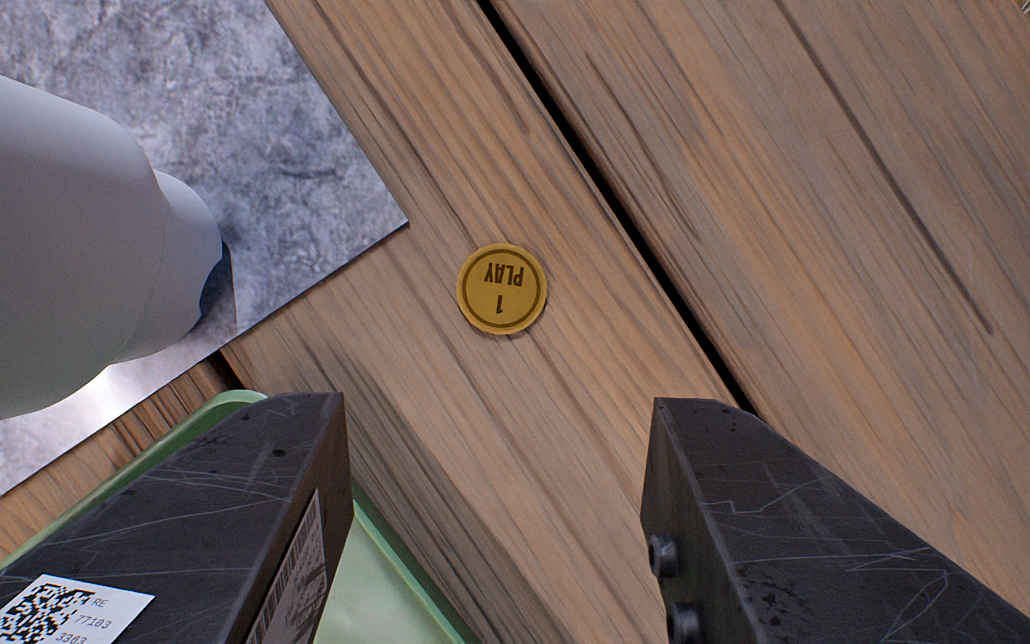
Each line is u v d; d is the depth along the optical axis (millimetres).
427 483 195
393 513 195
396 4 188
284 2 189
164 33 189
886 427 190
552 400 192
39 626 61
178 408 196
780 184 188
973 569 191
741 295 189
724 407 104
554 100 194
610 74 188
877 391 190
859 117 186
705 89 187
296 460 87
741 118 187
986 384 189
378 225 189
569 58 188
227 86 189
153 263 150
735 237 189
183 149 190
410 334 193
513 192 190
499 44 188
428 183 190
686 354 191
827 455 191
